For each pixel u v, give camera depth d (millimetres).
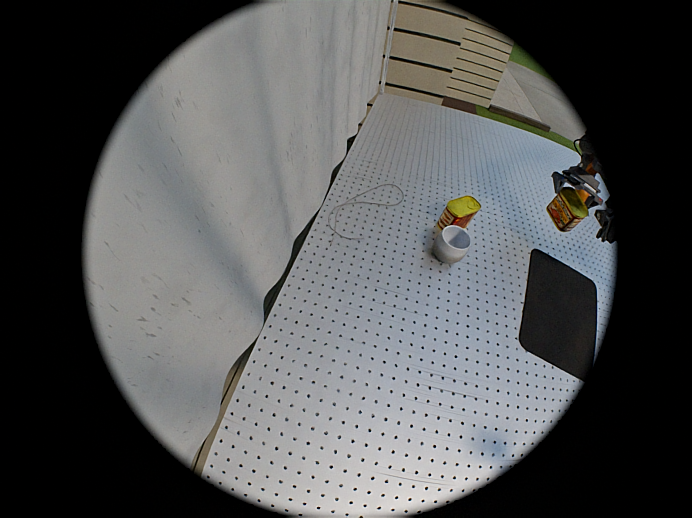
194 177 240
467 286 574
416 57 1176
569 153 1060
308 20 313
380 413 412
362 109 953
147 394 216
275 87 321
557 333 512
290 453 374
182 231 219
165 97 173
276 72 308
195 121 212
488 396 435
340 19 453
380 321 511
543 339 502
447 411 418
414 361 468
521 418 409
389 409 416
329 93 513
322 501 324
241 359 995
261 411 403
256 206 361
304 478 345
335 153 753
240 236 361
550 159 983
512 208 753
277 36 275
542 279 597
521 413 415
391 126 986
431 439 390
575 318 536
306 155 496
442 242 555
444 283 575
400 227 666
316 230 639
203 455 806
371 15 664
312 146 502
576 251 672
